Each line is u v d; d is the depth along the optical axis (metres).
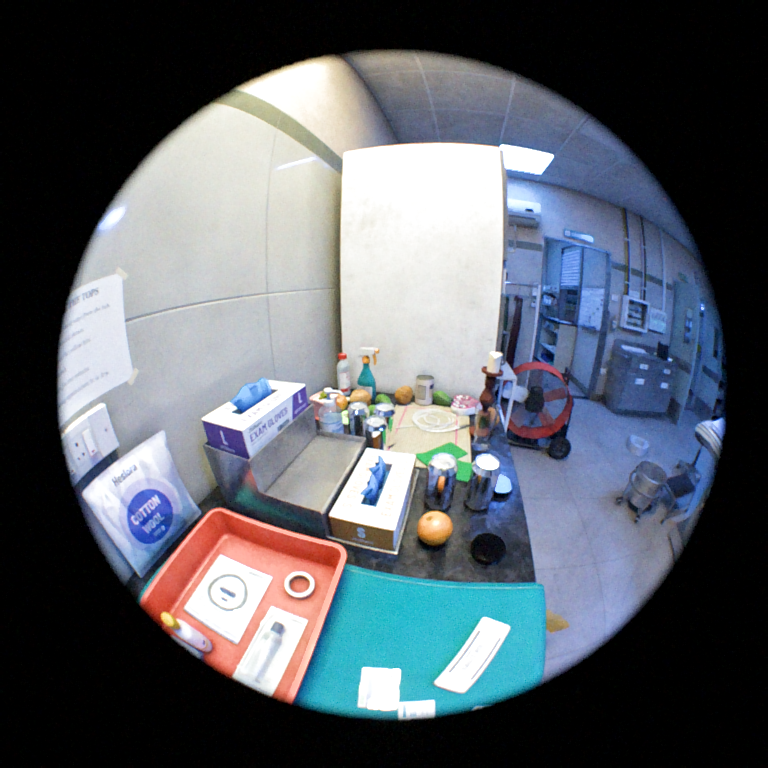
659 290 2.303
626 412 2.689
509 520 0.517
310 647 0.217
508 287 2.985
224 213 0.491
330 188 0.972
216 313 0.554
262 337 0.750
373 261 1.020
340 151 0.972
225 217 0.499
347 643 0.270
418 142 1.928
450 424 0.936
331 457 0.605
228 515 0.432
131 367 0.337
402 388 1.073
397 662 0.239
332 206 1.028
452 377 1.117
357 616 0.321
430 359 1.112
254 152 0.495
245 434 0.431
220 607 0.273
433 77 0.826
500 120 1.283
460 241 0.916
